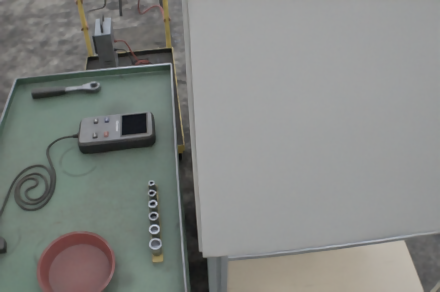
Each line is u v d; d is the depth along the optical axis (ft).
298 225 2.560
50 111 3.711
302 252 2.918
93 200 3.048
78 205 3.013
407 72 1.792
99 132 3.373
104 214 2.966
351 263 4.640
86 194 3.084
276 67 1.709
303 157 2.117
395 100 1.905
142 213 2.979
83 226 2.891
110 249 2.619
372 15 1.573
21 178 3.151
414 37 1.662
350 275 4.536
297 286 4.457
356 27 1.607
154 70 4.094
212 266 2.921
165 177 3.208
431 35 1.661
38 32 9.377
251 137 1.978
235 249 2.681
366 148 2.122
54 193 3.082
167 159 3.332
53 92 3.813
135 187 3.138
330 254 4.725
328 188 2.325
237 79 1.732
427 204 2.582
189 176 6.493
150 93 3.881
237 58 1.659
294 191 2.309
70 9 10.087
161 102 3.795
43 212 2.961
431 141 2.143
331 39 1.637
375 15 1.574
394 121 2.004
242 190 2.252
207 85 1.738
